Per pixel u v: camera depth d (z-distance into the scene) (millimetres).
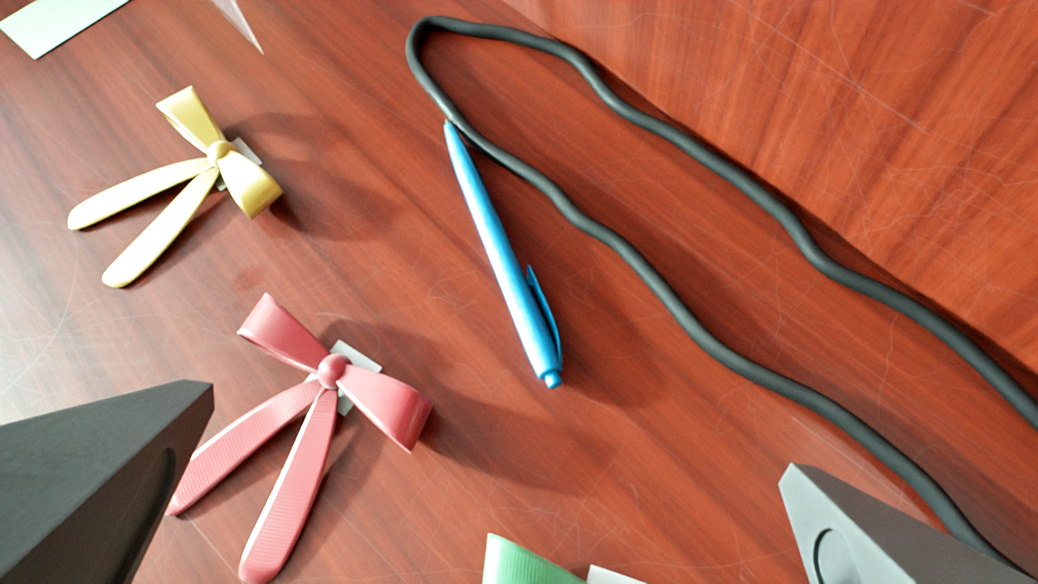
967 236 211
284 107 316
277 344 237
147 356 255
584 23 299
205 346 256
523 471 224
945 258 224
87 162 307
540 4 316
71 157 310
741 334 242
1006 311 218
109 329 262
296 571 213
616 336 245
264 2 356
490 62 321
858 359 235
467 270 264
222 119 315
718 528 210
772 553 206
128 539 72
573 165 286
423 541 215
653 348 242
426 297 259
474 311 255
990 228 203
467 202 281
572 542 211
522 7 331
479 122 303
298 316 259
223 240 280
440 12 342
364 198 286
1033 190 184
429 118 306
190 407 82
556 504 217
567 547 211
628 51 287
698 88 266
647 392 234
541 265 263
